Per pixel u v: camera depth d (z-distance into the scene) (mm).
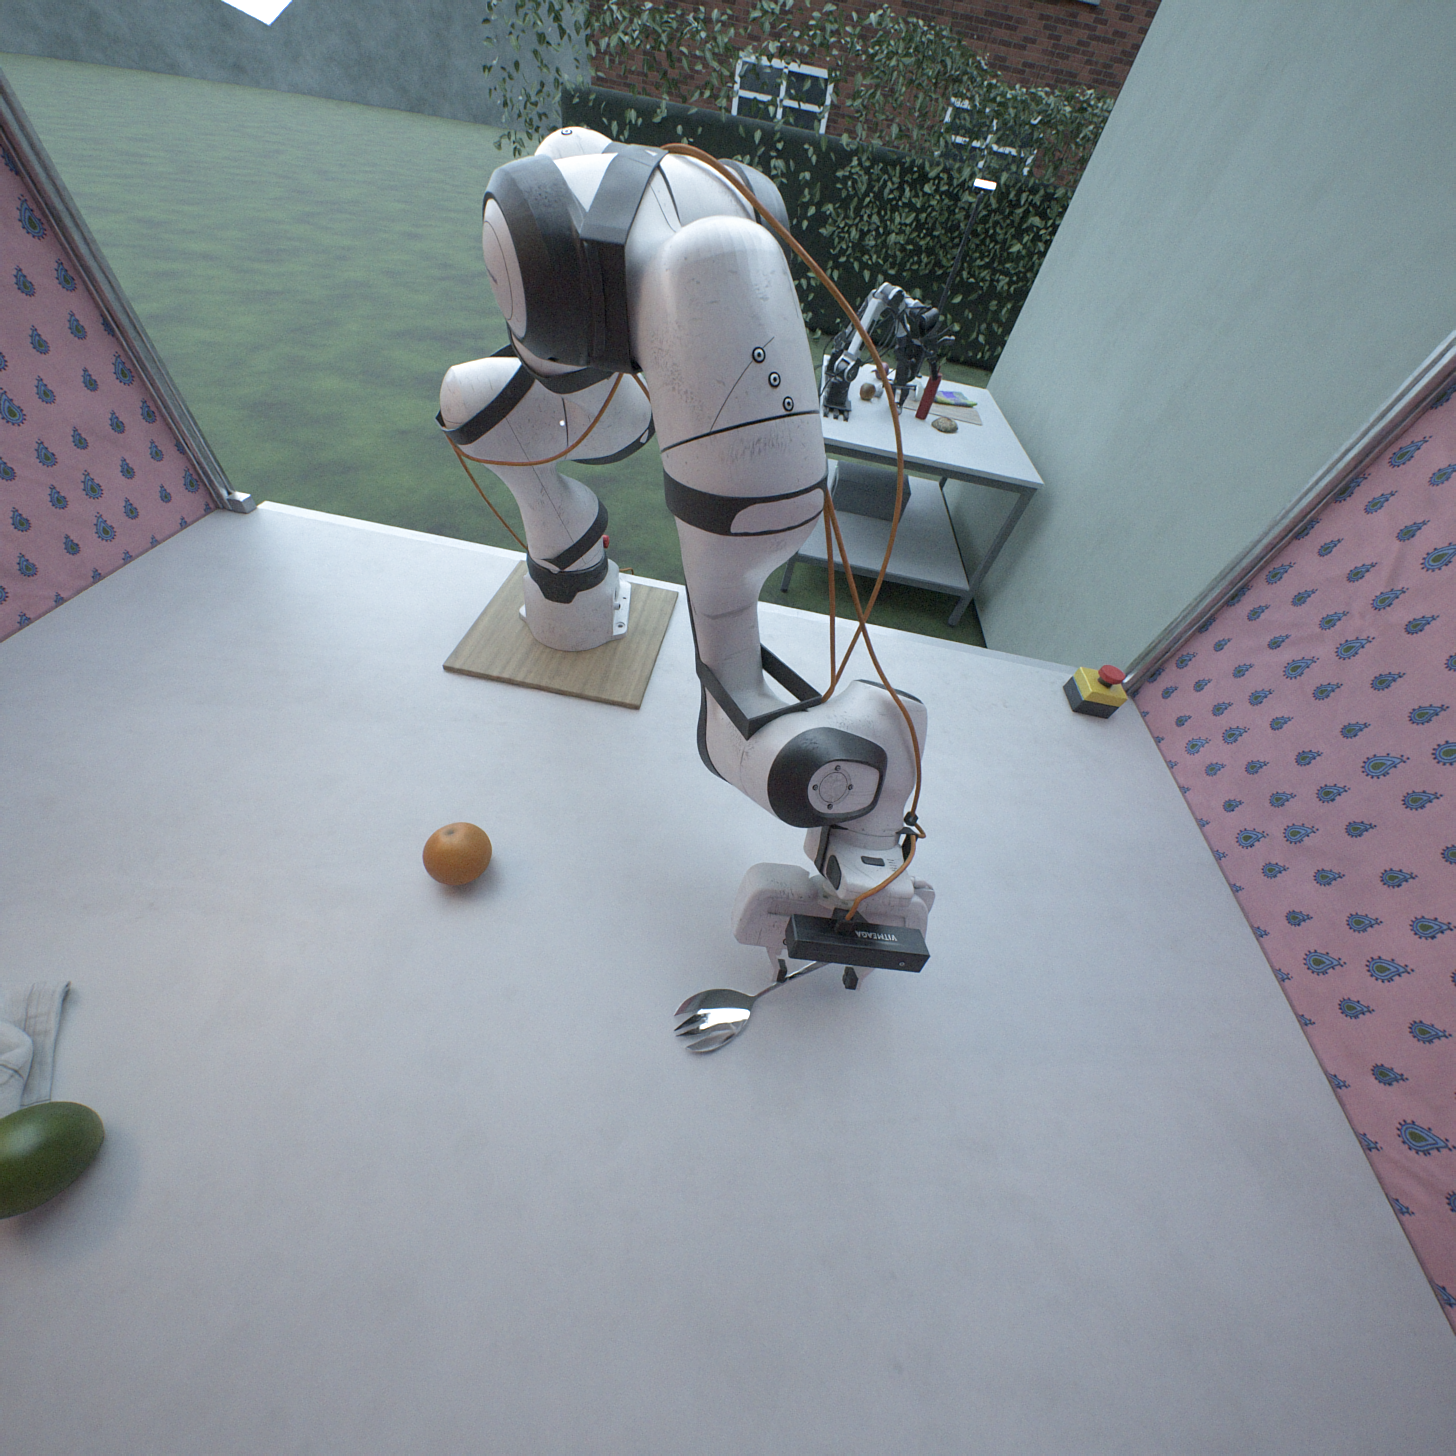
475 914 589
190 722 695
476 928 579
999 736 890
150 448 868
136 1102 449
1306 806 678
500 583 969
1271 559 787
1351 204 1180
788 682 494
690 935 607
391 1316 393
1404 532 630
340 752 697
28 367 705
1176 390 1618
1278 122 1428
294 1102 464
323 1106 465
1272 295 1342
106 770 636
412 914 579
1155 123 2009
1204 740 841
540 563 765
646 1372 393
